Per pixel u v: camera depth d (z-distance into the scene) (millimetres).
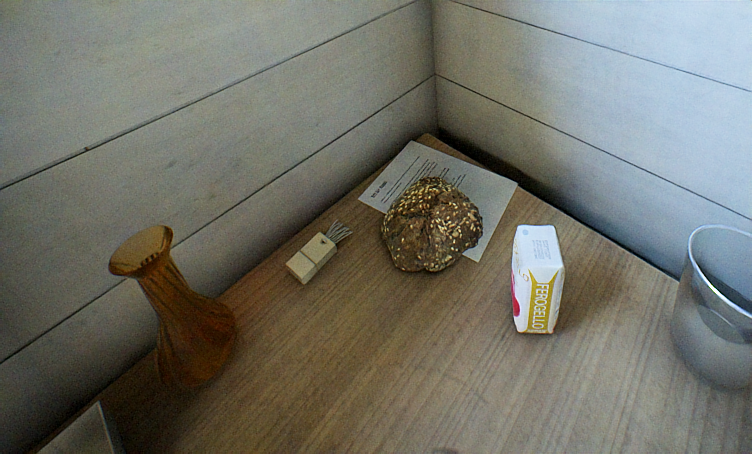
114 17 301
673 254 465
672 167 423
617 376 348
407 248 433
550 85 491
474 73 576
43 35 276
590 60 440
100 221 334
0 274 299
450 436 319
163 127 348
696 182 411
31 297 317
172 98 347
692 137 396
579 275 422
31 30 271
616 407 331
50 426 357
